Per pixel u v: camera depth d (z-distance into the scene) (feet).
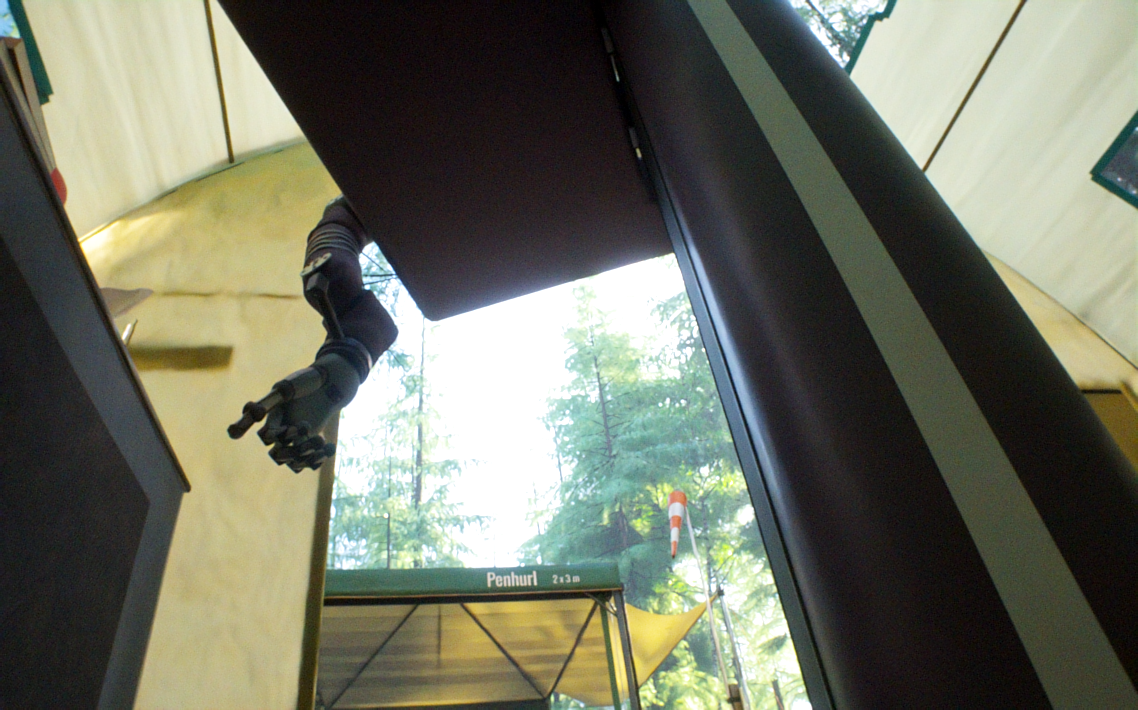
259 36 1.822
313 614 3.177
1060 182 5.223
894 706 0.611
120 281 4.311
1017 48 4.931
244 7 1.758
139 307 4.218
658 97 1.311
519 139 2.162
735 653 14.106
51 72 3.739
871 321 0.827
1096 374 5.095
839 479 0.740
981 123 5.395
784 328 0.876
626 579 79.447
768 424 0.862
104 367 2.256
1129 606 0.571
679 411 89.773
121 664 2.360
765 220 0.983
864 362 0.798
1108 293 5.272
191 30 4.305
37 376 1.836
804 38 1.247
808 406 0.806
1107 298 5.294
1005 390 0.725
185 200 4.912
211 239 4.702
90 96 4.032
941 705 0.582
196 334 4.151
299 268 4.609
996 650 0.585
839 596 0.700
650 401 94.921
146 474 2.622
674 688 72.850
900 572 0.656
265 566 3.282
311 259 2.953
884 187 0.953
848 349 0.815
